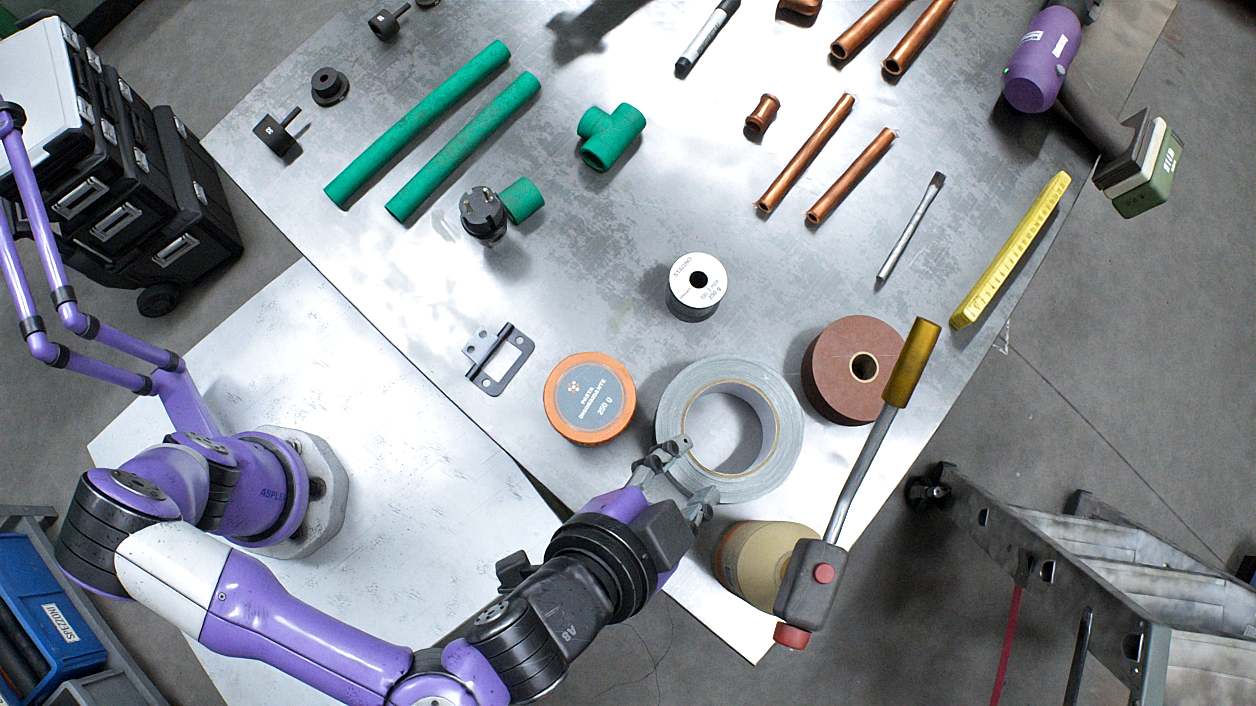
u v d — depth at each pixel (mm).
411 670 306
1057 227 662
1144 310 1556
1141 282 1576
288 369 755
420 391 752
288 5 1740
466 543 713
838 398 575
